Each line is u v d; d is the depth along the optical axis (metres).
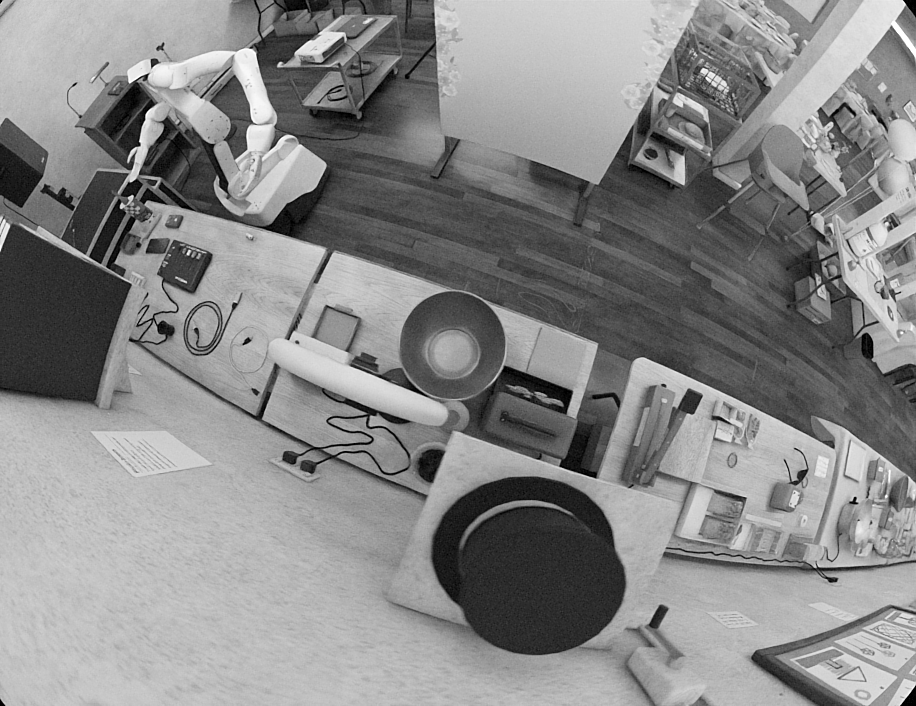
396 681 0.233
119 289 0.444
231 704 0.124
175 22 1.405
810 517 0.913
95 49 0.854
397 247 1.936
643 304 1.865
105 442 0.358
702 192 2.027
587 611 0.276
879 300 1.107
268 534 0.425
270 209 1.659
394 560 0.520
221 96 2.306
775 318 1.848
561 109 1.372
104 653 0.085
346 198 2.006
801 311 1.826
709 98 1.212
